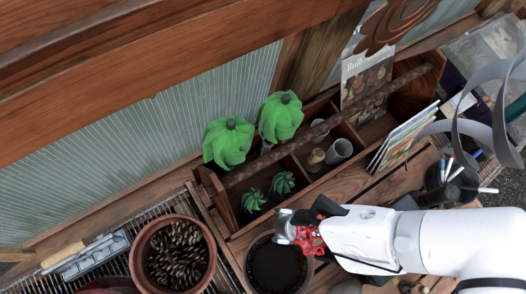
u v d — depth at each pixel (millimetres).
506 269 241
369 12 682
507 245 245
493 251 253
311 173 822
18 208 548
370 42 444
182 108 598
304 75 645
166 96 529
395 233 353
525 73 344
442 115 941
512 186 1850
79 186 626
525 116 794
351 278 700
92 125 476
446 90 886
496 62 349
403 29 478
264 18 376
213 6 307
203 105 637
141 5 258
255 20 369
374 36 424
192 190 795
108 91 327
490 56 828
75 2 228
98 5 243
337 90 793
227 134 454
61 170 531
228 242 756
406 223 335
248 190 654
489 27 881
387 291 755
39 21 222
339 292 656
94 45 262
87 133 486
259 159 579
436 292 767
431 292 765
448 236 290
